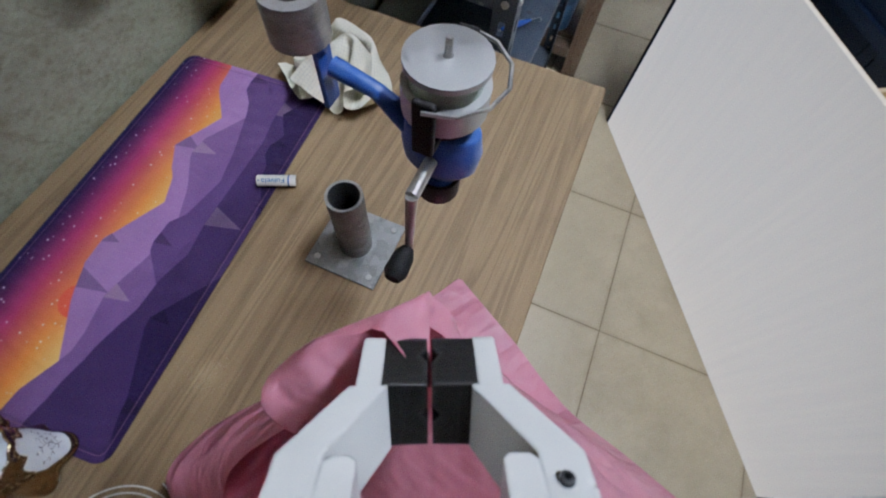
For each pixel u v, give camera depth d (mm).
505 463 72
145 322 486
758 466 1213
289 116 623
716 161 1245
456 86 235
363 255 531
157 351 473
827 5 1358
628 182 1686
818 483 1037
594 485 69
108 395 451
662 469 1250
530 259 545
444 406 93
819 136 946
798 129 991
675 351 1403
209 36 689
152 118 610
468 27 263
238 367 472
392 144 613
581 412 1308
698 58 1271
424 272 530
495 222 565
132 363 466
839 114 900
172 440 438
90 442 432
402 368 94
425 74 238
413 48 246
